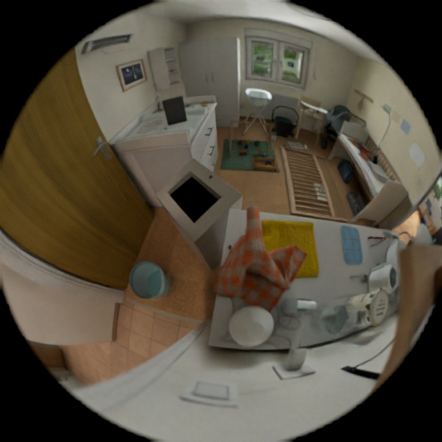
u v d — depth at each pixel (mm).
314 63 1128
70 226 586
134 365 804
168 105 847
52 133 278
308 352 293
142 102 1079
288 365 202
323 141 2113
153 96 1204
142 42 488
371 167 1099
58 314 388
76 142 481
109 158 800
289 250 473
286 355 305
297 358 200
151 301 1182
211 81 1665
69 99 262
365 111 1135
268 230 536
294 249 494
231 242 532
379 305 216
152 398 74
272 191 1715
